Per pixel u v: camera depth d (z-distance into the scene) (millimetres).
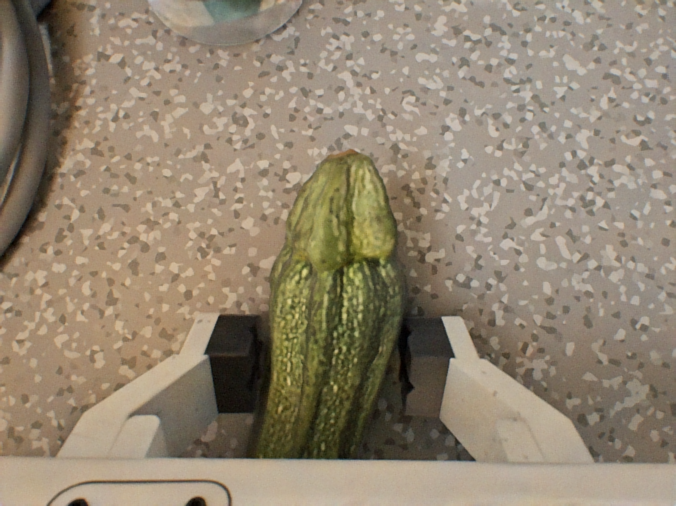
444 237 124
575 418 114
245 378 95
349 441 93
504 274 121
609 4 136
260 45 136
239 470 59
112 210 127
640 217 124
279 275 92
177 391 85
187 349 92
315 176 92
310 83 133
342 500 55
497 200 125
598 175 126
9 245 124
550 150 128
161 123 132
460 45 135
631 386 115
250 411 100
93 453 68
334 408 91
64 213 127
